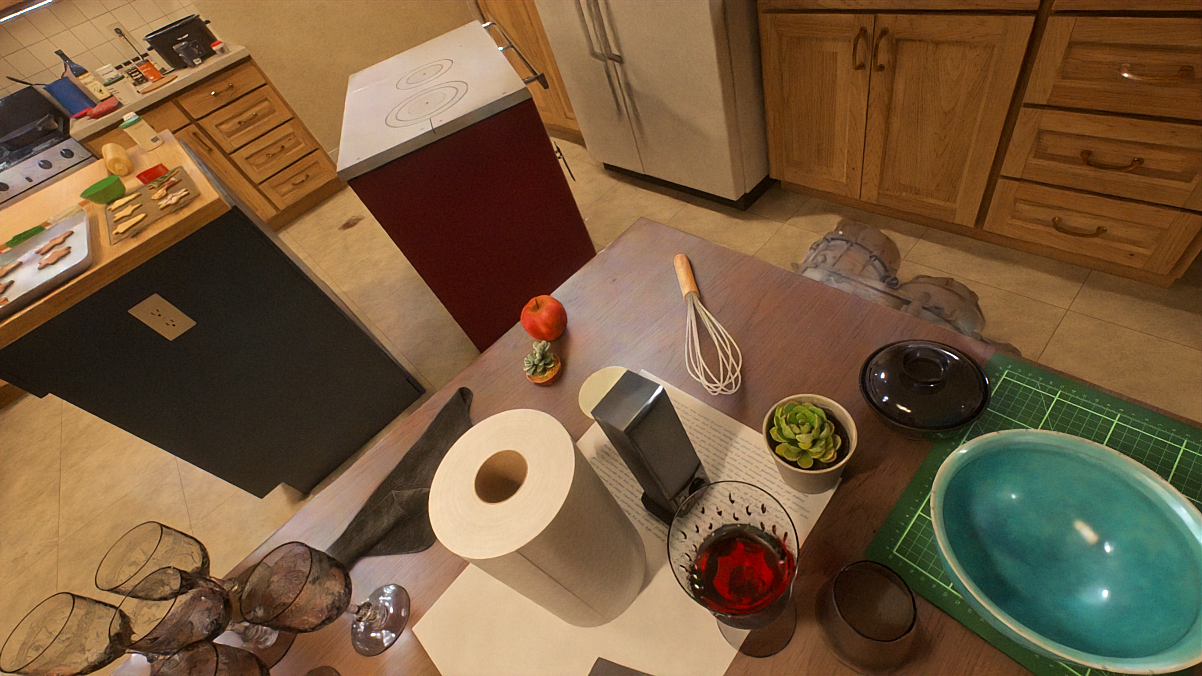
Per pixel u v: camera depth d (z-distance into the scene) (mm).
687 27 1581
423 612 576
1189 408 1167
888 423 510
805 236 1891
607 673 485
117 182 1405
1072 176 1265
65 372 1180
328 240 2971
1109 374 1265
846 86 1525
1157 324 1315
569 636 517
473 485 395
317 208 3328
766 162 2011
